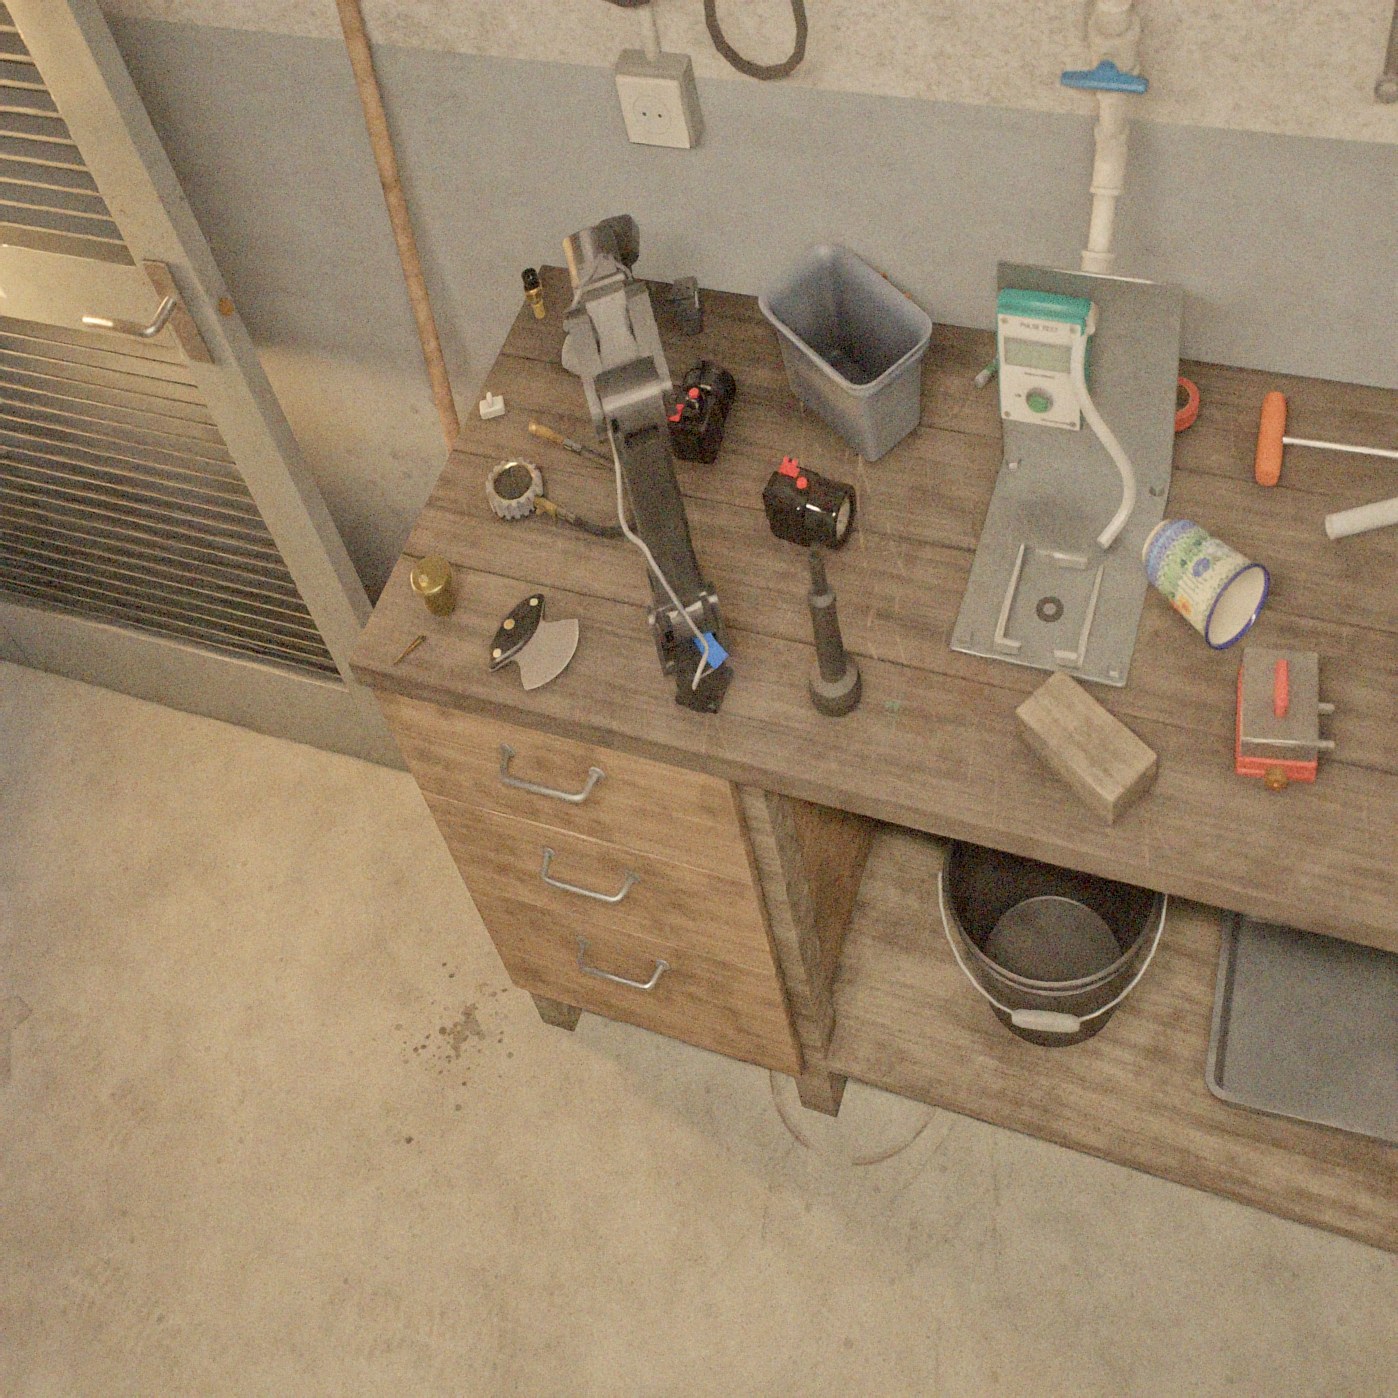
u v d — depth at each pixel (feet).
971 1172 8.245
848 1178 8.340
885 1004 8.174
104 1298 8.729
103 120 6.795
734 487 6.847
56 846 10.324
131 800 10.405
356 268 8.327
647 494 5.657
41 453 9.080
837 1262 8.135
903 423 6.746
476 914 9.523
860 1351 7.900
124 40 7.774
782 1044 7.904
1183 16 5.729
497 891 7.866
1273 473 6.300
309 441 9.593
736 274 7.381
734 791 6.435
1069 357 5.972
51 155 8.591
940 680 6.174
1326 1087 7.578
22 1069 9.538
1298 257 6.248
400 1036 9.206
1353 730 5.763
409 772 10.129
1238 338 6.616
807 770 6.076
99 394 10.075
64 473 9.134
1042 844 5.780
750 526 6.724
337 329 8.741
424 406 8.940
